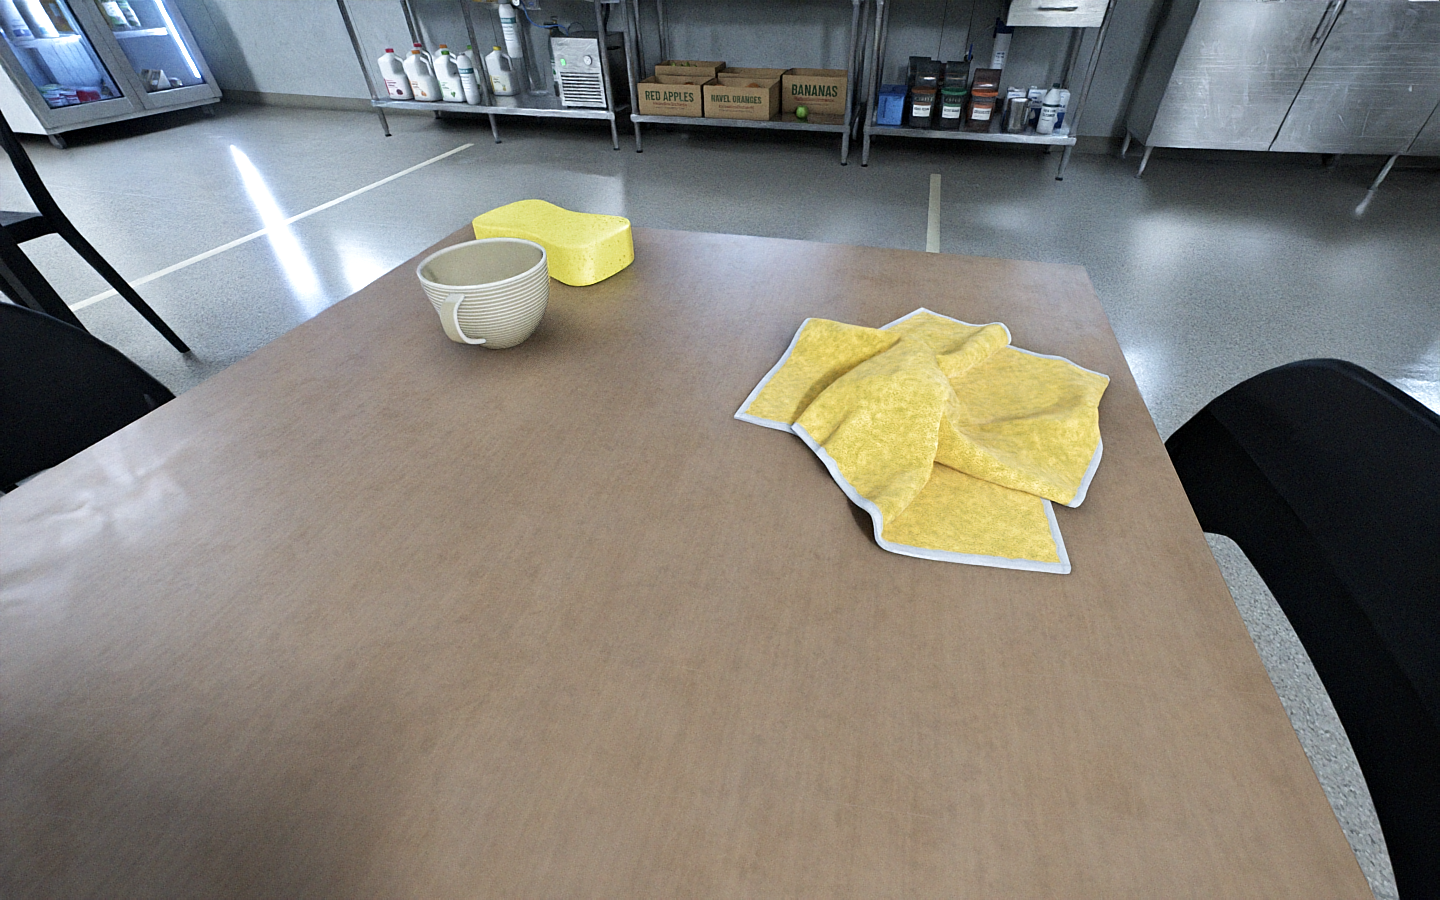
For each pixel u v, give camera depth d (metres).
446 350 0.582
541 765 0.288
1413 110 2.970
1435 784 0.339
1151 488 0.434
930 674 0.324
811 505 0.422
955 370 0.518
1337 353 1.969
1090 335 0.603
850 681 0.321
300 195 3.225
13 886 0.252
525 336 0.575
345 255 2.605
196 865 0.258
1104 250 2.635
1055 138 3.289
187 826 0.269
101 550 0.390
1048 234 2.779
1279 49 2.937
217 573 0.376
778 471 0.449
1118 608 0.355
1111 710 0.308
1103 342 0.592
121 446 0.471
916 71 3.488
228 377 0.546
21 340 0.578
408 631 0.344
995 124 3.517
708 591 0.366
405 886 0.251
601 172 3.532
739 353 0.576
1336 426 0.457
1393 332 2.072
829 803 0.275
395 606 0.357
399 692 0.316
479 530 0.404
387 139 4.152
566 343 0.591
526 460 0.458
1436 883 0.317
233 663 0.329
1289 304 2.237
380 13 4.331
